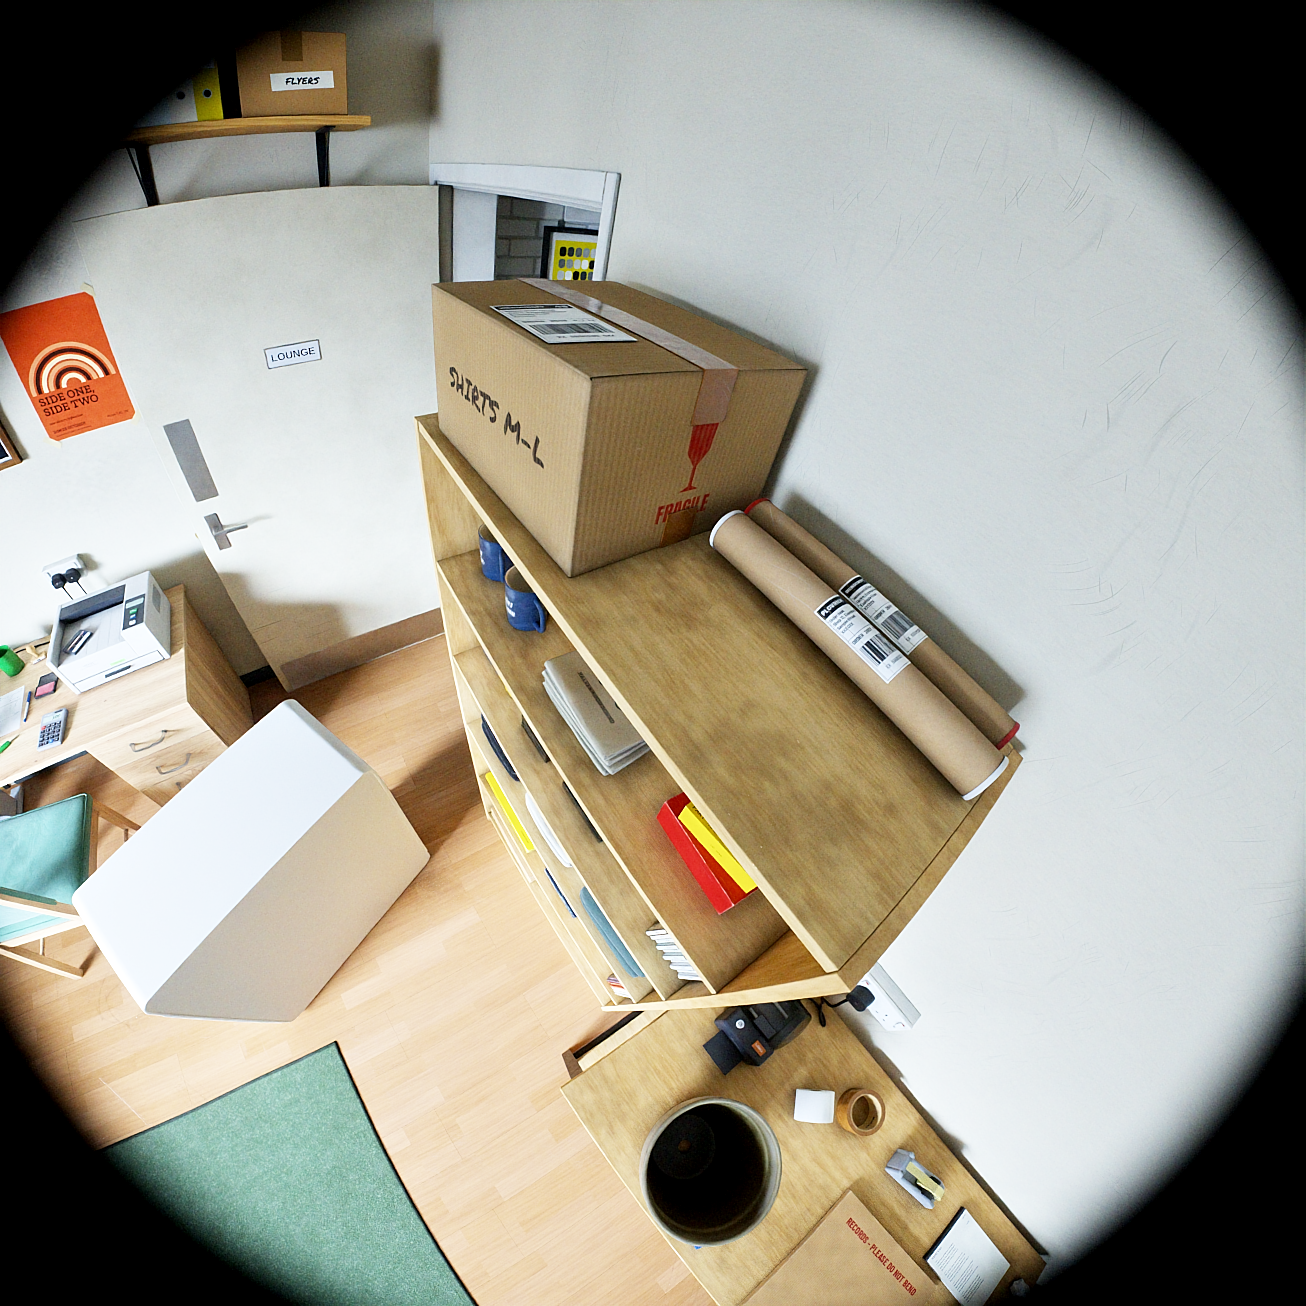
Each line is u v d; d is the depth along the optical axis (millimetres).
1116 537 351
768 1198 583
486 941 1691
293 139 885
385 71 872
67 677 1122
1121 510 340
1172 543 312
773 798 396
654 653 474
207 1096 1082
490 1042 1461
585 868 892
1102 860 439
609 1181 1223
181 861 902
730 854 559
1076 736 437
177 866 892
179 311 940
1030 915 536
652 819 674
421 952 1610
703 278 611
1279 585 247
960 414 430
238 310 1045
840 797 407
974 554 476
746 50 389
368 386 1468
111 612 1260
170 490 1350
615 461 438
